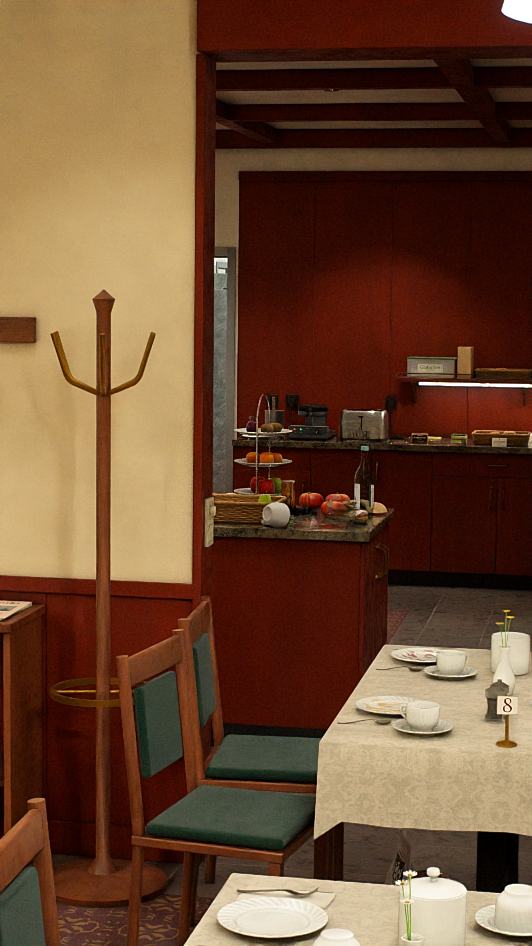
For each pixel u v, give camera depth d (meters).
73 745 5.645
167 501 5.505
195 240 5.393
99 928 5.016
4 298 5.547
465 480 10.885
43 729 5.660
